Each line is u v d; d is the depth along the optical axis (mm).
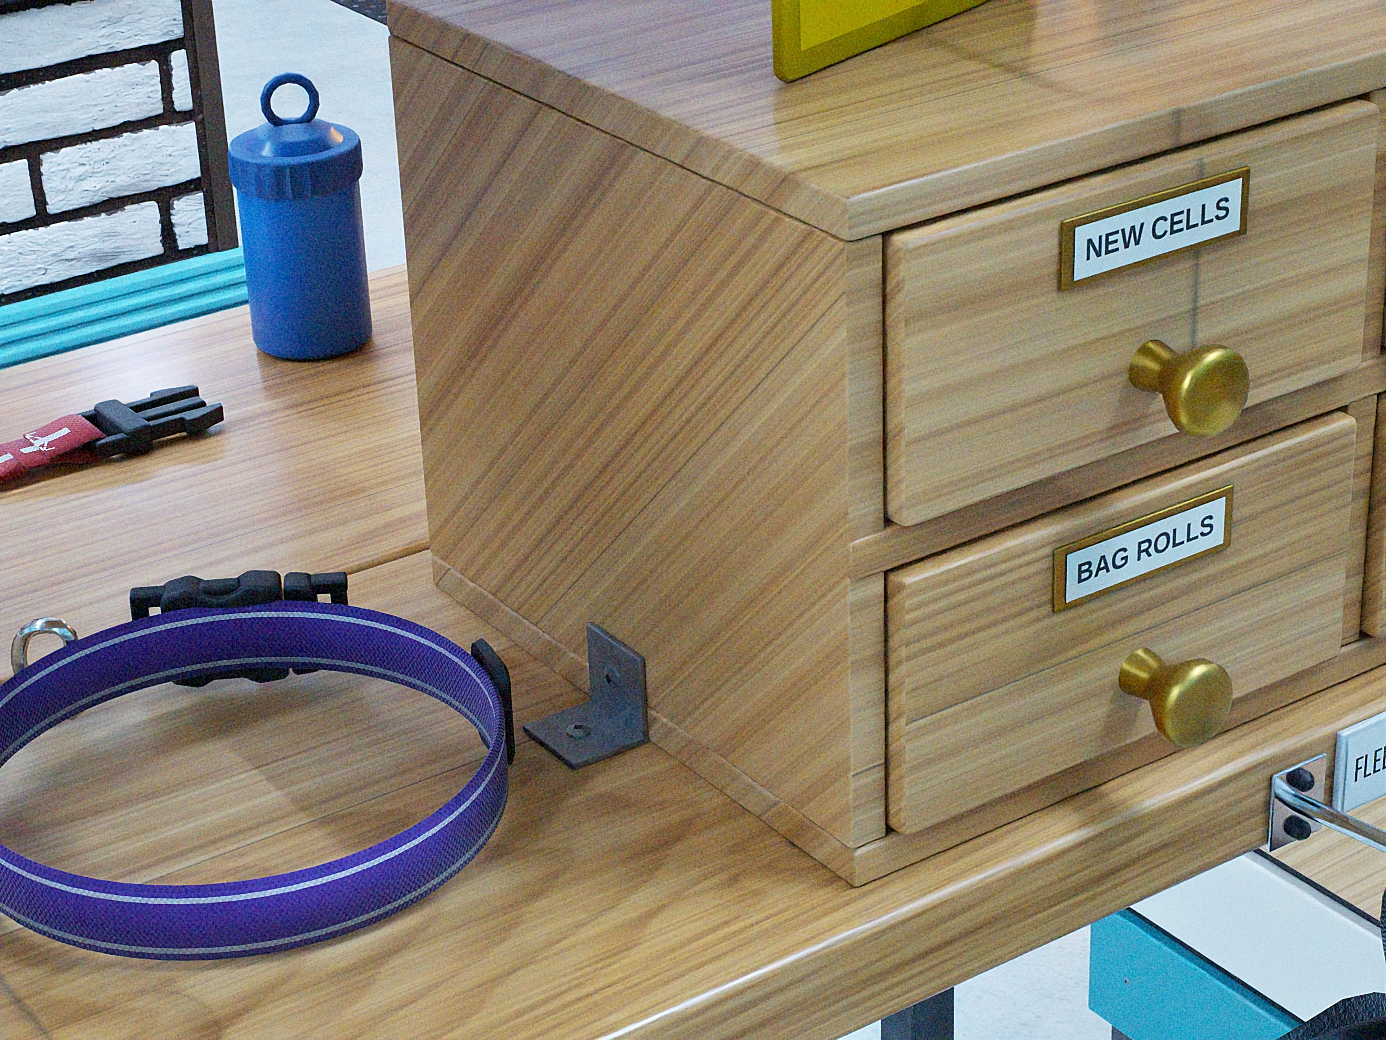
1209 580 691
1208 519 681
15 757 730
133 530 842
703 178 635
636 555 705
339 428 901
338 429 901
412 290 765
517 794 706
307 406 917
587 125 669
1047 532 654
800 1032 650
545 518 739
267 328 946
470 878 674
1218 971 1930
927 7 690
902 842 667
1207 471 678
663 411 675
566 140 678
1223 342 665
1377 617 735
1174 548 677
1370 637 742
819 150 618
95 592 808
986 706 662
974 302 616
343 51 4302
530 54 685
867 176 602
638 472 693
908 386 614
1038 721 673
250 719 743
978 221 610
